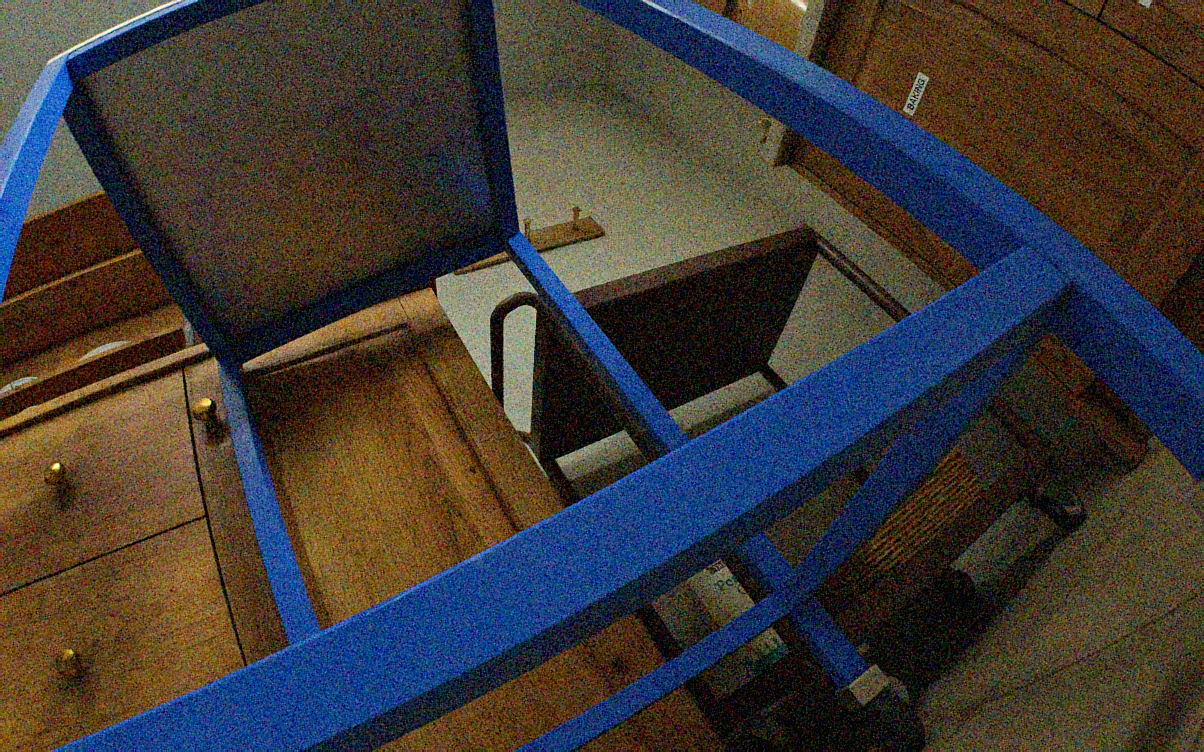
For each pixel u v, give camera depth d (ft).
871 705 1.530
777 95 0.923
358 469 2.275
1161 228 2.005
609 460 4.208
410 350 2.738
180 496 2.061
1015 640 1.739
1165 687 0.669
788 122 0.932
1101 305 0.590
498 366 3.242
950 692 1.796
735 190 6.880
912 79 2.855
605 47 8.106
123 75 1.428
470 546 2.134
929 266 3.221
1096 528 2.151
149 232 1.775
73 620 1.648
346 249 2.419
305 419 2.390
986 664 1.763
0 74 3.927
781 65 0.905
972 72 2.543
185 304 2.054
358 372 2.590
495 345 3.115
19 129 0.951
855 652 1.648
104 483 2.026
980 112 2.600
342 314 2.547
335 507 2.154
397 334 2.794
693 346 3.761
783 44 3.539
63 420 2.170
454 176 2.458
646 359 3.570
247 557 1.959
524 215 6.007
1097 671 0.970
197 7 1.373
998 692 1.395
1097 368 0.625
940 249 3.117
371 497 2.205
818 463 0.471
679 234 6.109
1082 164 2.243
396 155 2.236
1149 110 1.858
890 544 2.571
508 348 4.783
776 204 6.664
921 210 0.782
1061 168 2.344
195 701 0.347
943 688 1.923
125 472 2.077
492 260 5.396
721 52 0.984
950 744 1.306
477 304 5.071
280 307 2.427
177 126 1.659
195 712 0.343
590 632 0.449
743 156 6.822
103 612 1.700
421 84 2.071
